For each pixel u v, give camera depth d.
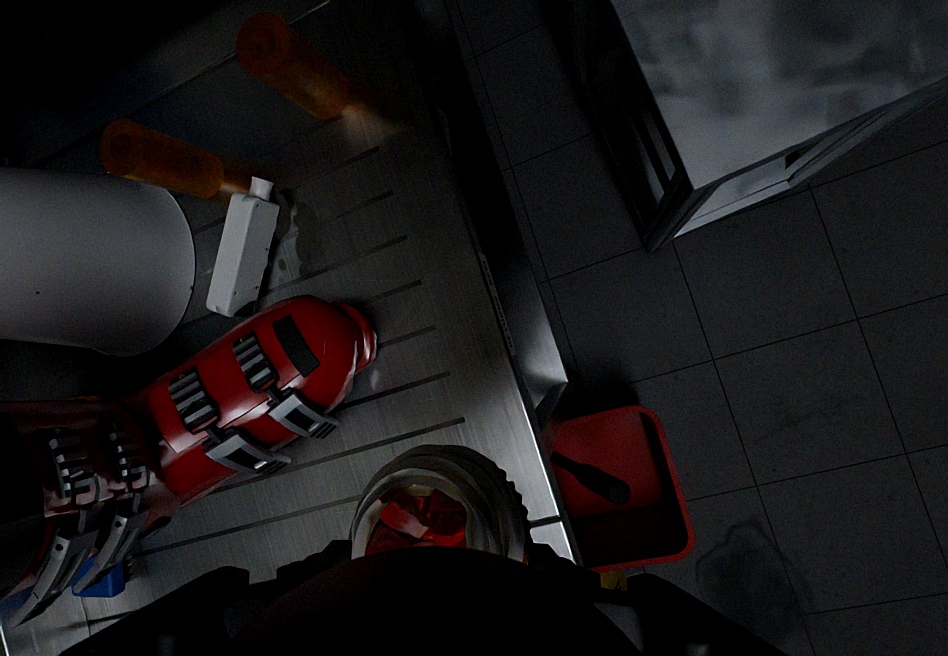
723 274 1.209
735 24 0.570
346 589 0.060
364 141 0.510
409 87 0.496
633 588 0.142
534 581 0.067
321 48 0.520
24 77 0.586
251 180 0.546
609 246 1.275
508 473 0.482
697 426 1.235
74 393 0.621
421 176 0.496
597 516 1.230
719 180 0.584
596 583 0.145
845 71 0.544
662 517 1.128
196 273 0.569
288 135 0.533
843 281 1.145
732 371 1.211
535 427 0.482
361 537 0.186
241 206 0.495
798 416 1.177
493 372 0.483
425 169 0.495
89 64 0.583
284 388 0.442
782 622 1.199
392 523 0.180
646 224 1.121
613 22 0.640
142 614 0.114
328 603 0.057
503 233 1.117
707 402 1.227
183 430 0.420
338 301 0.524
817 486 1.172
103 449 0.356
